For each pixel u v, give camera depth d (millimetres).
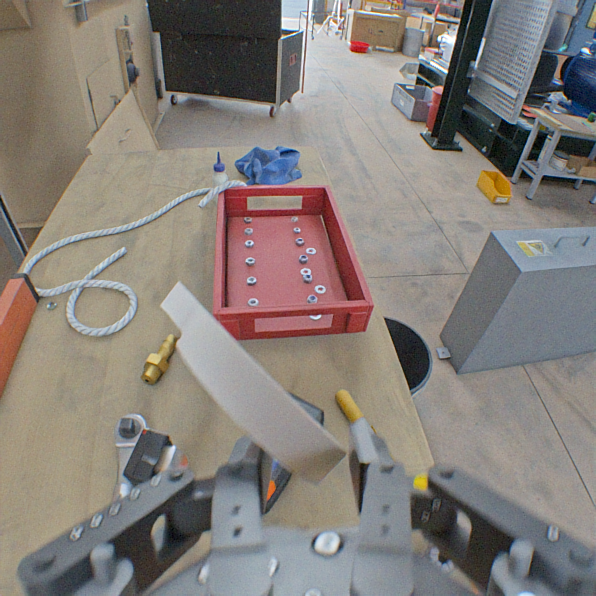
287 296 551
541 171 2381
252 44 2795
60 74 1440
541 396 1368
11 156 1655
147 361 436
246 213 687
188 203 731
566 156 2464
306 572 71
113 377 446
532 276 1059
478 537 86
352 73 4737
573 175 2485
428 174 2656
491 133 3008
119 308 527
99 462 368
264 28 2621
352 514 353
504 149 2865
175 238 649
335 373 477
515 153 2728
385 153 2852
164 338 496
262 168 797
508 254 1094
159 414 418
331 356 495
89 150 1494
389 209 2257
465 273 1884
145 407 422
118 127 1878
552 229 1199
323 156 2719
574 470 1140
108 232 640
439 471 107
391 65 5420
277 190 661
